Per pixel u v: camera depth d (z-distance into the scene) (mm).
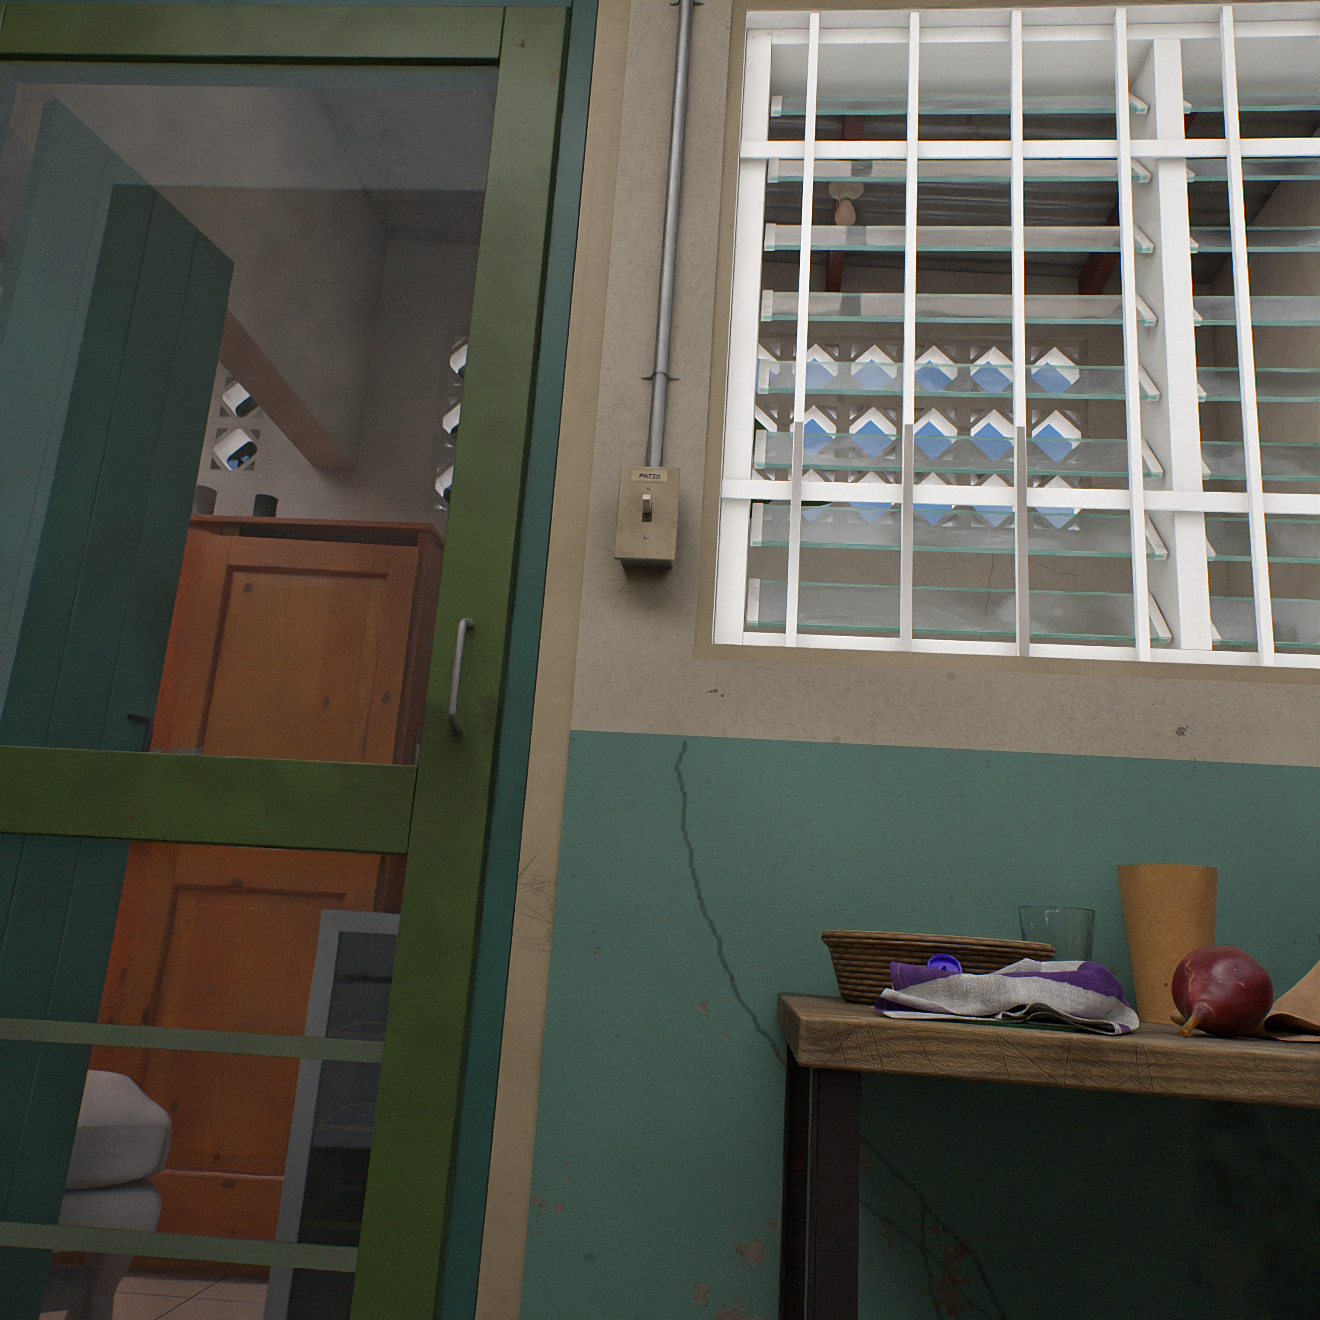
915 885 1215
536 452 1382
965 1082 1162
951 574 3642
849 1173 694
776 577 3681
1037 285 3882
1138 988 1082
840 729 1264
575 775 1271
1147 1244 1114
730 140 1476
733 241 1438
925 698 1266
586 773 1271
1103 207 3549
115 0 1603
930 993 802
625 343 1406
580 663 1305
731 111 1487
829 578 3667
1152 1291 1103
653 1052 1190
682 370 1391
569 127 1499
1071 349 3856
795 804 1246
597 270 1441
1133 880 1093
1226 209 3478
